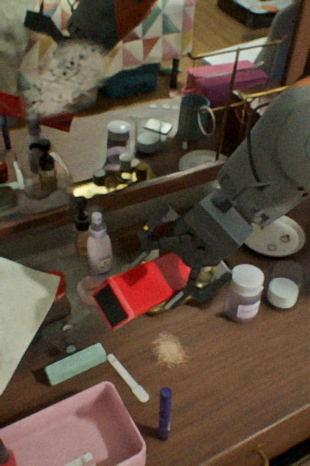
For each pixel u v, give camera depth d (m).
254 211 0.594
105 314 0.627
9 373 0.675
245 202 0.587
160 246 0.652
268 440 0.802
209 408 0.726
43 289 0.704
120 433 0.689
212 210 0.533
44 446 0.672
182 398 0.737
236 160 0.598
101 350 0.773
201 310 0.869
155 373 0.769
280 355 0.801
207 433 0.696
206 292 0.652
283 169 0.542
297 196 0.585
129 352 0.798
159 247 0.656
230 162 0.607
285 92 0.575
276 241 1.007
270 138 0.560
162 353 0.798
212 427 0.703
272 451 0.852
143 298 0.630
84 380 0.756
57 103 0.724
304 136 0.517
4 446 0.611
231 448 0.681
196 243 0.645
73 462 0.655
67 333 0.733
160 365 0.780
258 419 0.715
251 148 0.586
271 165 0.567
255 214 0.593
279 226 1.045
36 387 0.745
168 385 0.753
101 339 0.816
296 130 0.520
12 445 0.670
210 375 0.769
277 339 0.825
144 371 0.771
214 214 0.531
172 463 0.663
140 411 0.719
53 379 0.738
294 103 0.543
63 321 0.738
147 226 0.655
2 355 0.640
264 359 0.794
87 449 0.671
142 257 0.664
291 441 0.872
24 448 0.669
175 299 0.664
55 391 0.741
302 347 0.814
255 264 0.962
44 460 0.658
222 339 0.822
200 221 0.539
